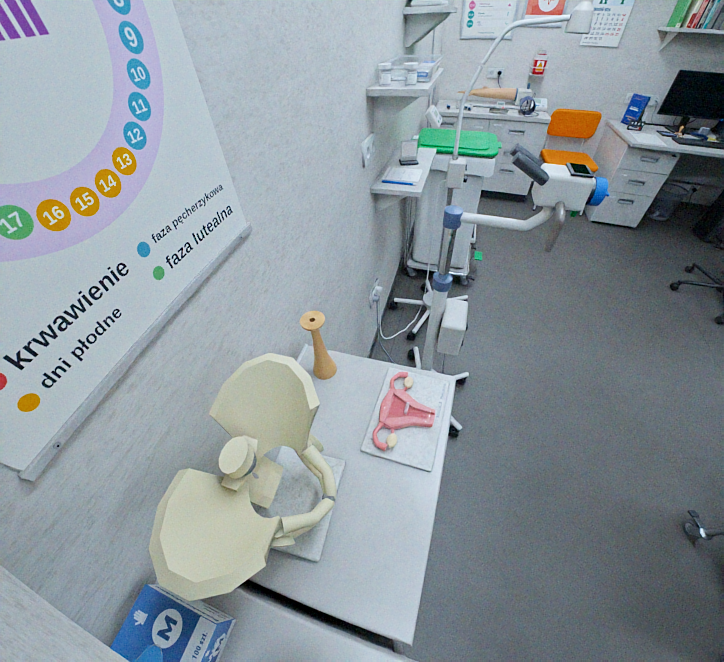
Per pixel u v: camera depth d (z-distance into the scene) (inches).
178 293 15.25
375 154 44.86
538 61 89.58
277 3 17.19
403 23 45.74
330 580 18.09
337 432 24.86
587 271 85.63
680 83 79.09
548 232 100.15
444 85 106.87
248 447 15.68
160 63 11.35
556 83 95.29
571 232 99.65
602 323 72.20
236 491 15.64
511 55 93.75
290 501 20.99
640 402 57.61
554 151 104.85
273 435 18.27
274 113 19.74
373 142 41.66
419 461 22.52
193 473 14.04
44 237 9.05
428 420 23.99
